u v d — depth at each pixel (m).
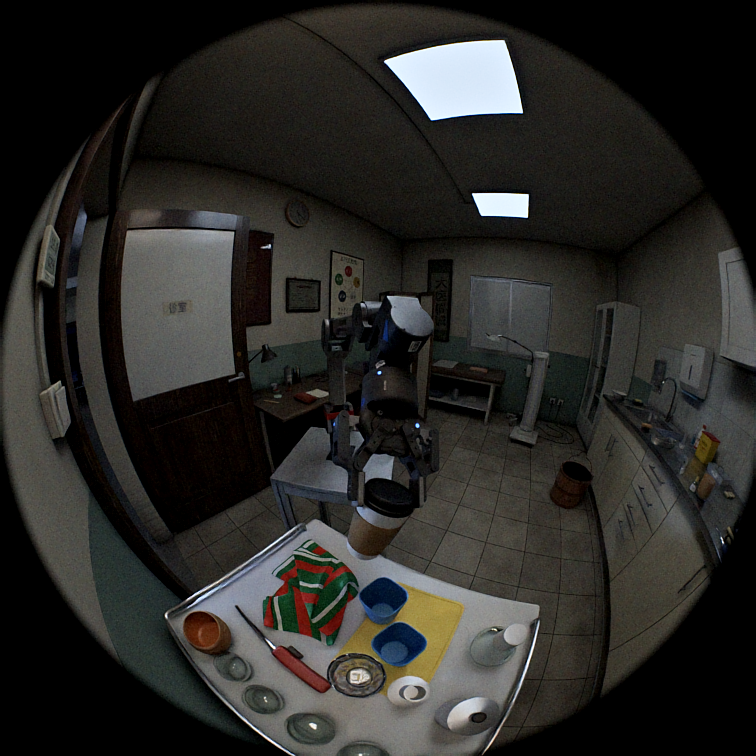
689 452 0.478
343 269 2.595
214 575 0.850
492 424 3.072
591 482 1.440
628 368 1.700
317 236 2.148
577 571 0.827
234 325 1.324
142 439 0.866
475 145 0.970
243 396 1.481
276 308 1.977
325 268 2.372
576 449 2.267
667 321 0.955
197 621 0.166
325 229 2.208
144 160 0.451
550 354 2.879
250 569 0.337
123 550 0.202
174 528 1.007
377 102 0.650
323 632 0.229
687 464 0.413
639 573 0.361
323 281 2.397
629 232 1.169
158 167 0.588
